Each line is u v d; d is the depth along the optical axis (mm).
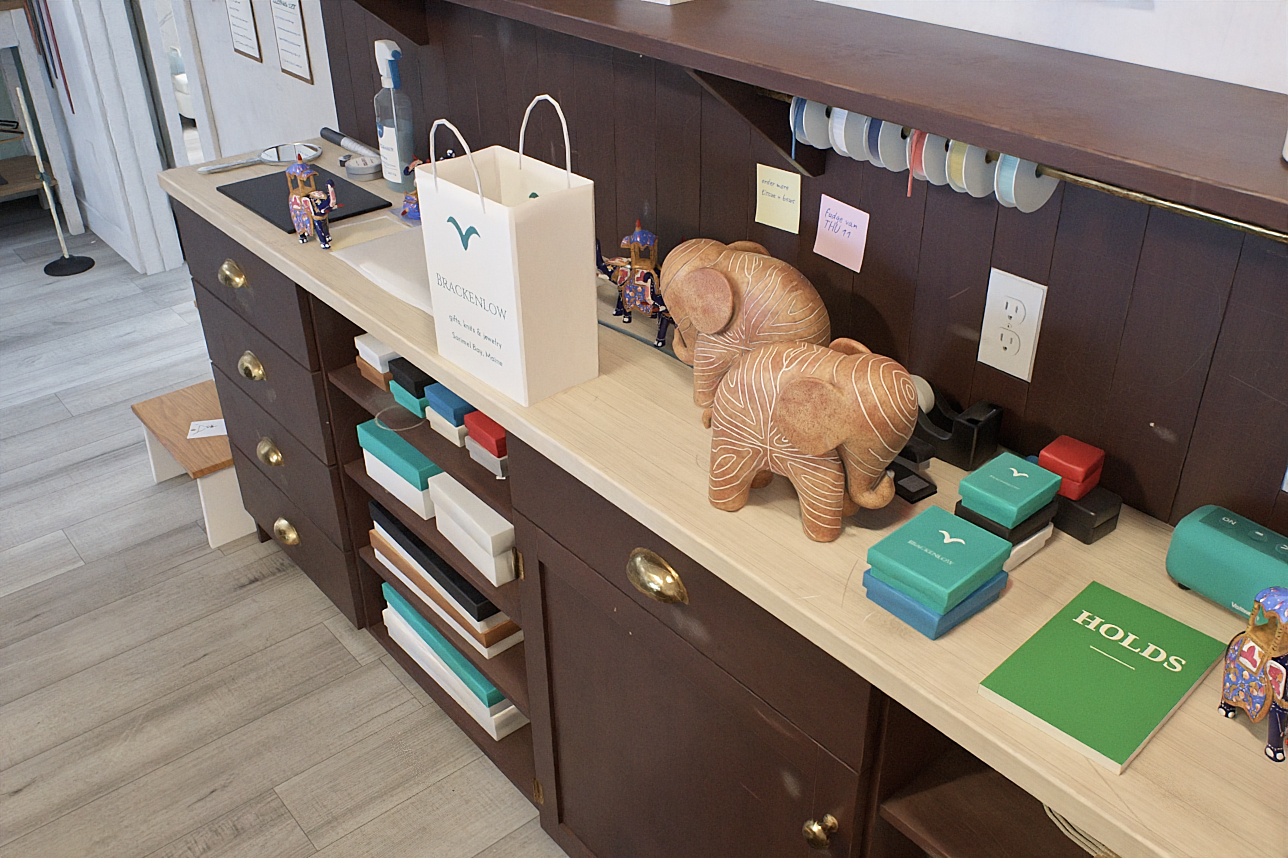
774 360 1138
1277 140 863
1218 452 1133
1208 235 1066
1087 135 878
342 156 2248
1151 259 1118
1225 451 1127
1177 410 1152
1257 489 1114
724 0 1335
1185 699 988
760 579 1138
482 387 1478
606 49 1655
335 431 2049
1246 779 913
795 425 1118
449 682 2085
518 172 1481
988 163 1082
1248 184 781
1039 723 959
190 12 2876
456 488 1837
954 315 1330
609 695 1532
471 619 1895
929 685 1008
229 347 2303
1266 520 1118
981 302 1294
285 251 1878
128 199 3929
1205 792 903
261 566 2627
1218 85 997
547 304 1400
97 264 4154
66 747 2160
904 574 1053
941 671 1023
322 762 2122
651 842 1587
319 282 1771
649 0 1334
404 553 2050
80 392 3338
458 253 1420
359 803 2039
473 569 1821
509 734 2031
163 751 2149
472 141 2030
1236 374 1091
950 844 1132
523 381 1416
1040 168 1034
